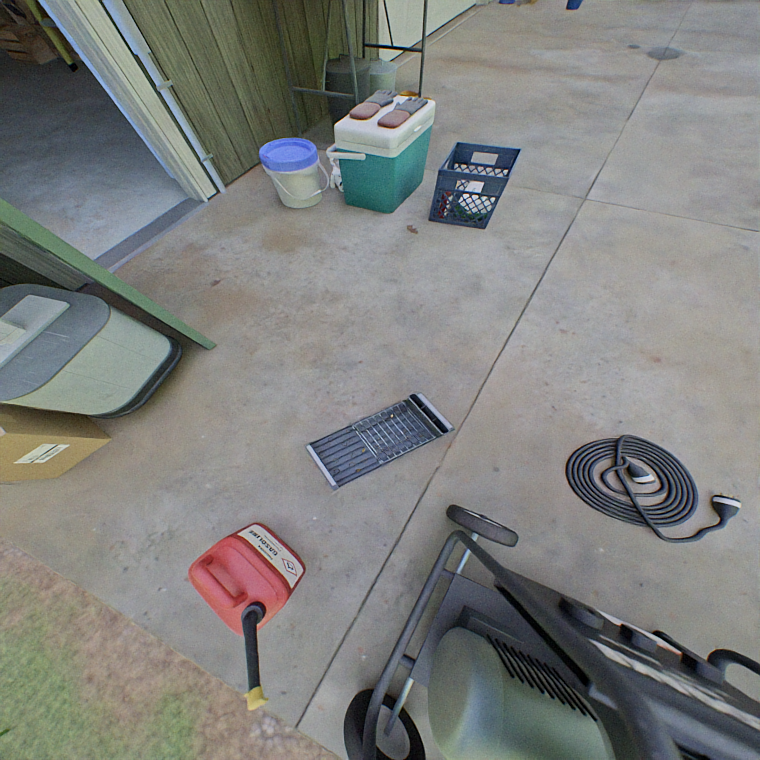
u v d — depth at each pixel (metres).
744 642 0.705
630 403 0.991
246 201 1.594
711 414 0.964
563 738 0.412
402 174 1.352
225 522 0.867
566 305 1.191
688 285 1.216
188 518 0.876
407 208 1.517
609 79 2.114
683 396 0.995
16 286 0.810
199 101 1.328
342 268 1.334
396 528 0.844
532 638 0.625
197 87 1.293
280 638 0.740
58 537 0.865
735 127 1.760
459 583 0.674
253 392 1.061
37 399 0.691
